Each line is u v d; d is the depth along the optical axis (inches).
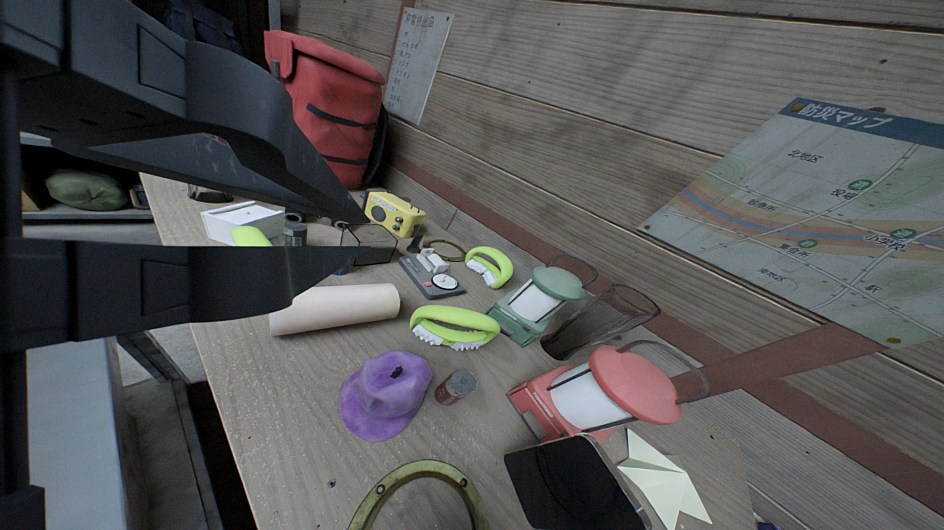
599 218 19.72
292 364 11.45
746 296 15.50
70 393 11.07
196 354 34.23
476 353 15.84
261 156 2.29
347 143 26.05
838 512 15.43
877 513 14.41
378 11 28.92
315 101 22.24
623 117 17.09
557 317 22.85
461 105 25.07
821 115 12.02
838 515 15.46
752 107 13.45
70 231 43.29
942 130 10.30
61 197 40.65
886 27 10.69
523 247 24.69
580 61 17.82
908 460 13.13
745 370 16.35
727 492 13.65
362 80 22.53
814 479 15.73
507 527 9.23
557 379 12.64
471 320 13.29
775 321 14.98
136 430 22.77
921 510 13.37
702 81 14.35
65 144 2.16
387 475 9.21
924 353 12.04
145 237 47.64
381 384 8.49
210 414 29.53
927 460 12.81
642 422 15.77
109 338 13.96
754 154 13.66
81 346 12.57
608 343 21.89
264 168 2.53
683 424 16.87
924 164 10.73
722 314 16.45
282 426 9.45
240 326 12.10
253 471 8.21
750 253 14.75
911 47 10.39
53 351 12.05
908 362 12.40
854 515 15.02
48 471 9.21
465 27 22.68
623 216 18.59
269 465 8.46
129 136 2.01
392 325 15.40
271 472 8.34
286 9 42.21
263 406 9.76
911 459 13.06
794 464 16.15
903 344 12.23
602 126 17.95
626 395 9.14
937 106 10.37
